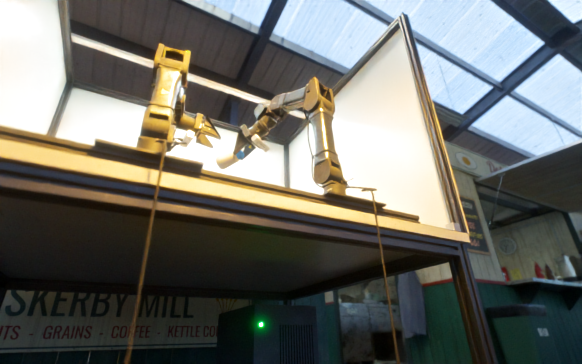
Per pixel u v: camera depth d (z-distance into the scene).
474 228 3.186
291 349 1.022
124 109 1.799
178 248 0.934
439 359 2.797
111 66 5.557
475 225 3.217
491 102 7.061
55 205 0.634
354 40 5.767
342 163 1.632
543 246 5.351
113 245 0.891
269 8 5.098
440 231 0.909
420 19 5.583
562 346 3.166
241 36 5.421
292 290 1.730
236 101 6.047
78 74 5.599
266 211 0.667
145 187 0.566
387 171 1.331
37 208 0.646
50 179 0.504
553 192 3.866
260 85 6.245
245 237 0.854
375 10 5.248
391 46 1.465
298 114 2.008
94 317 1.441
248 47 5.592
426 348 2.925
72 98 1.683
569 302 3.513
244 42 5.511
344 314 4.253
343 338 4.083
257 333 0.991
